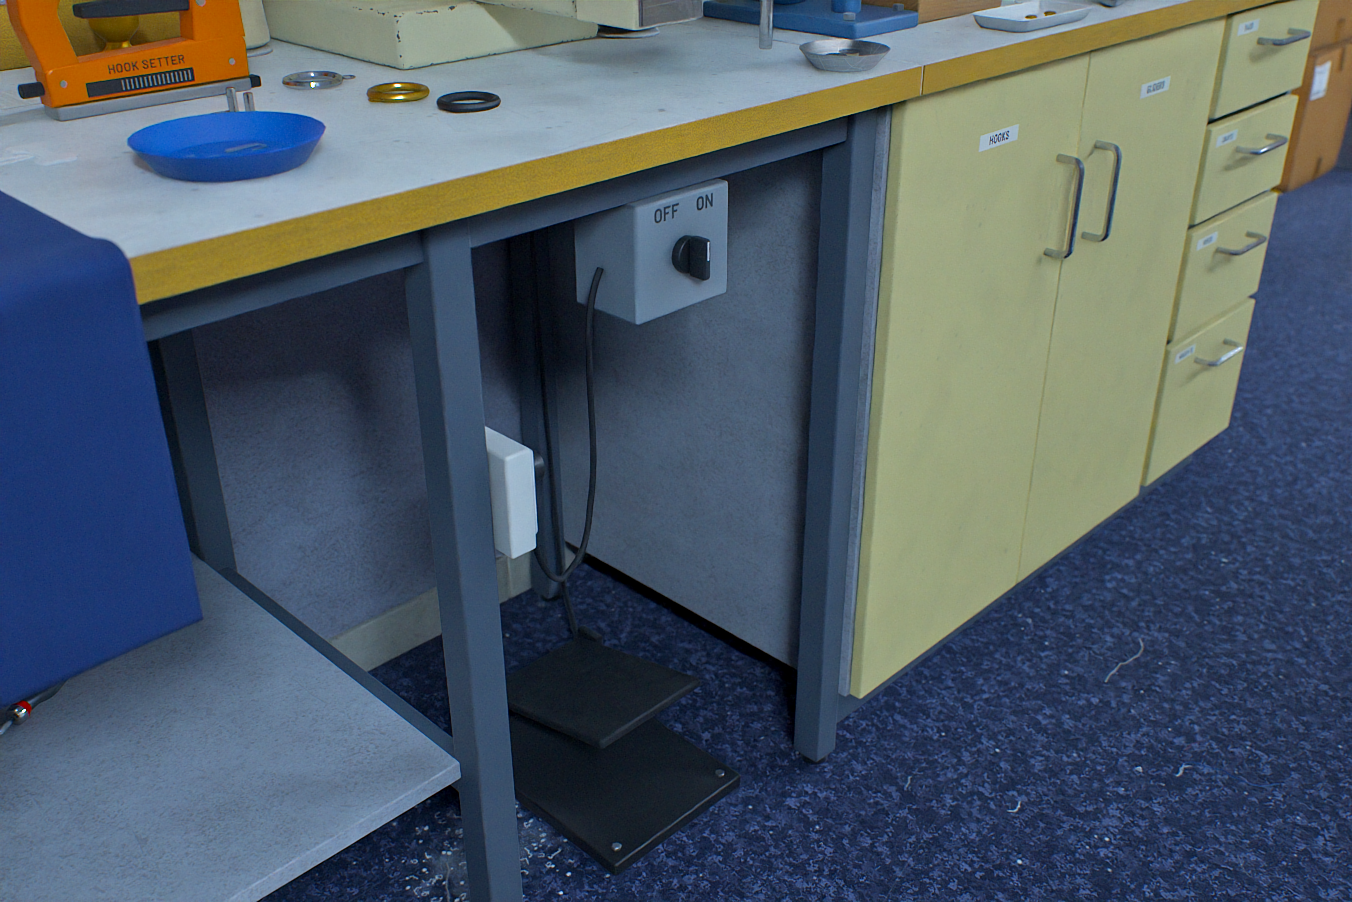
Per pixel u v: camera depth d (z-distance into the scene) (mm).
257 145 986
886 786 1661
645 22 1132
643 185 1125
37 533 779
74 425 774
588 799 1612
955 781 1669
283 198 875
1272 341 2972
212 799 1185
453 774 1229
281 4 1366
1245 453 2479
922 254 1431
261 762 1230
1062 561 2138
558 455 1929
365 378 1717
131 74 1099
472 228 1006
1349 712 1791
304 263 910
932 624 1749
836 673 1642
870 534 1555
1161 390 2078
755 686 1844
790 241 1484
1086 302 1767
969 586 1793
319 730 1271
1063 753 1716
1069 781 1668
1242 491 2347
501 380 1893
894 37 1417
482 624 1147
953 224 1457
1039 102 1505
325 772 1217
